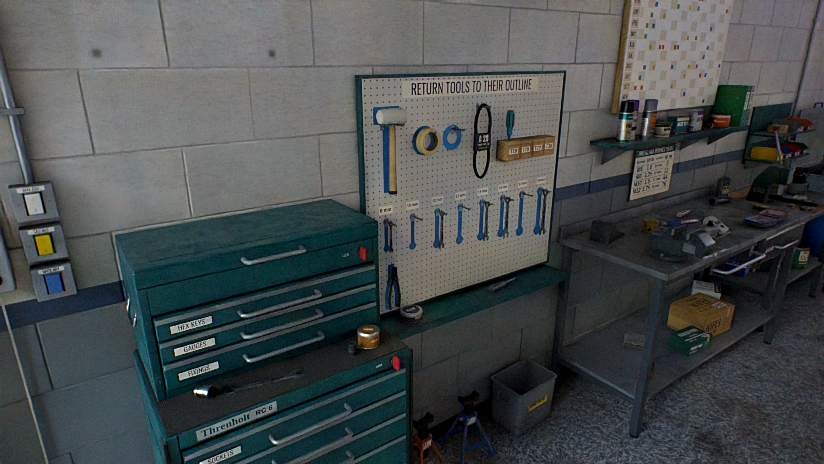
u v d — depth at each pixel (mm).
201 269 1284
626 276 3197
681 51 2811
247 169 1639
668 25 2677
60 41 1281
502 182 2298
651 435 2571
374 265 1571
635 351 2898
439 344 2377
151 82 1420
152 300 1237
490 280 2421
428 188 2061
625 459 2418
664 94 2827
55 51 1280
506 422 2601
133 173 1454
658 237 2413
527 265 2561
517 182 2355
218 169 1586
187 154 1523
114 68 1363
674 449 2479
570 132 2513
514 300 2612
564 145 2514
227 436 1275
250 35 1536
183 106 1483
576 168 2617
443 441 2515
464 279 2324
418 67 1907
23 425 1463
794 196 3762
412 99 1903
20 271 1361
